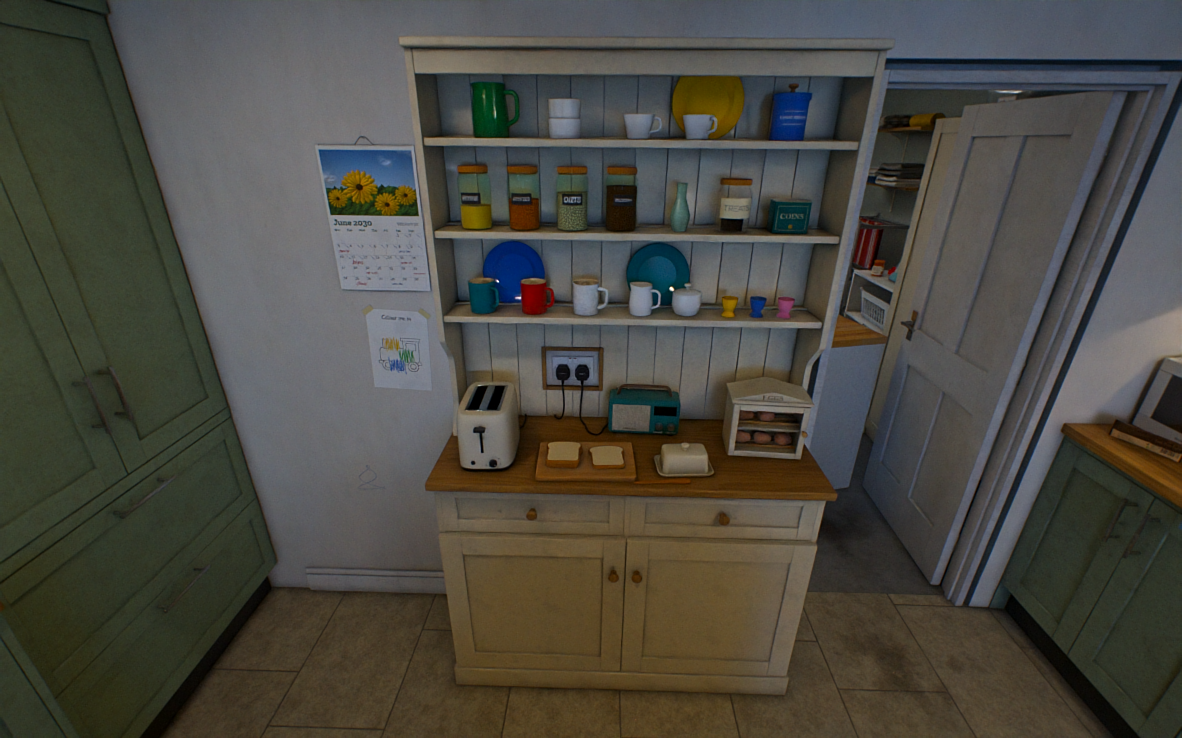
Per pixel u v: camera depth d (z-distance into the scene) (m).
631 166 1.552
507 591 1.730
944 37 1.411
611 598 1.719
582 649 1.835
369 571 2.256
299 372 1.883
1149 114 1.489
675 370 1.822
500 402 1.586
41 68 1.284
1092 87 1.479
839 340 2.595
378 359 1.852
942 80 1.453
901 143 3.984
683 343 1.788
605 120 1.503
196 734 1.746
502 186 1.586
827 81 1.448
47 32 1.292
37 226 1.274
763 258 1.653
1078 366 1.790
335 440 1.999
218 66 1.488
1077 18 1.385
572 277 1.696
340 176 1.596
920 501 2.483
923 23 1.399
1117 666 1.697
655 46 1.249
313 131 1.551
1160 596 1.571
